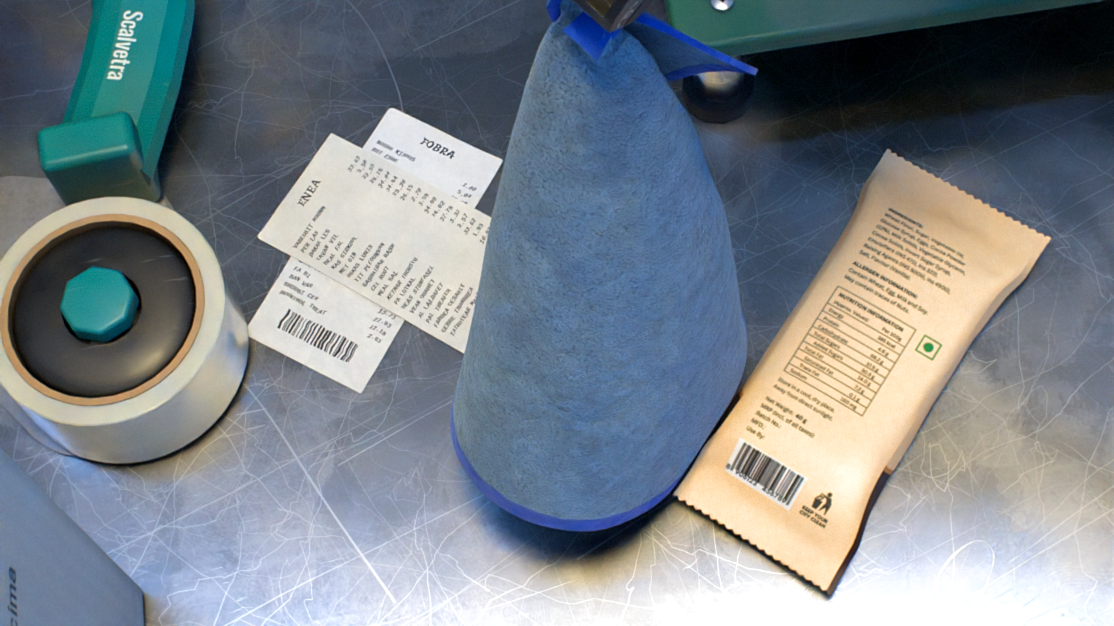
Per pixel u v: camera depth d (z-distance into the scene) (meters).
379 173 0.837
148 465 0.794
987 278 0.779
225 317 0.764
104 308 0.754
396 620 0.762
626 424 0.673
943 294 0.775
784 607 0.755
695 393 0.695
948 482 0.771
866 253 0.784
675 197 0.583
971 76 0.841
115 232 0.778
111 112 0.810
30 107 0.863
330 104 0.854
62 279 0.770
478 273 0.818
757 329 0.801
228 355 0.775
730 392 0.747
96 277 0.759
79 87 0.822
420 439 0.791
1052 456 0.772
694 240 0.612
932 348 0.766
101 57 0.823
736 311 0.703
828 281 0.780
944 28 0.851
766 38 0.770
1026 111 0.833
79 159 0.793
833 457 0.753
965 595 0.753
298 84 0.859
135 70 0.818
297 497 0.784
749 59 0.851
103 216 0.780
